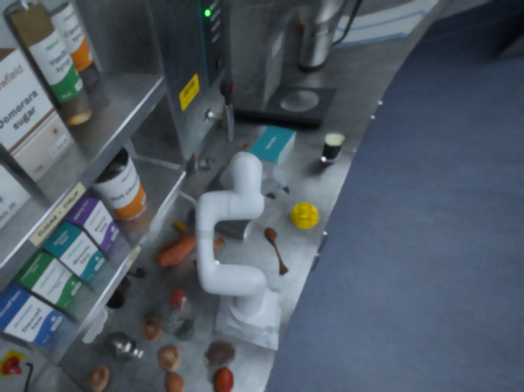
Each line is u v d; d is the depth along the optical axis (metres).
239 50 1.227
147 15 0.585
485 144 1.998
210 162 1.355
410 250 1.729
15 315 0.528
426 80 2.405
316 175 1.158
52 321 0.615
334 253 1.832
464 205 1.813
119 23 0.639
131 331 1.020
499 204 1.787
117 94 0.588
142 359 0.957
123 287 1.025
